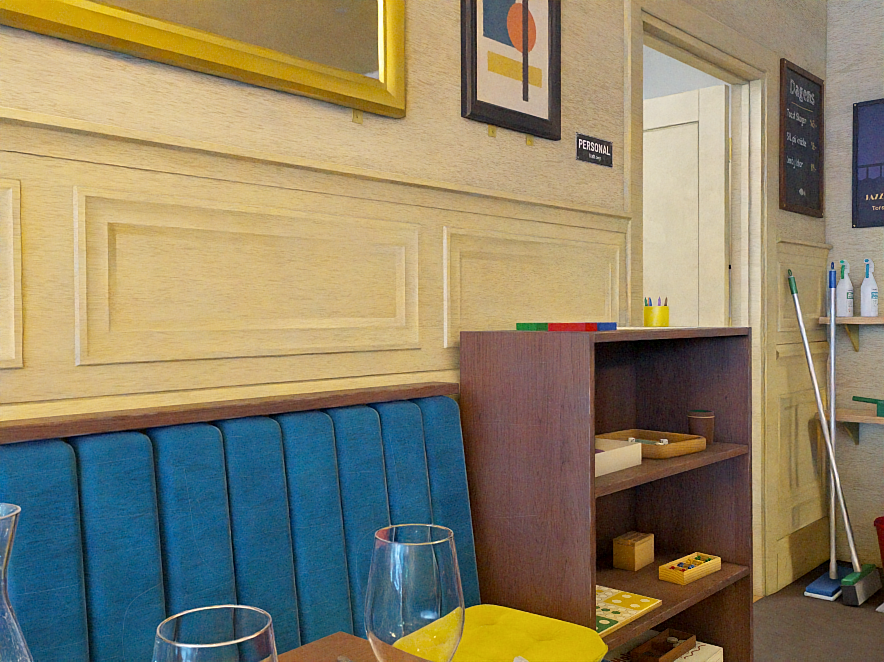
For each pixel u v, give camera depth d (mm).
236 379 1604
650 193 3713
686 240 3604
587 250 2487
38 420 1286
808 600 3419
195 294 1546
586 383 1802
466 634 1615
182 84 1526
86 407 1385
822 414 3541
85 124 1363
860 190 3882
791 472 3692
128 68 1452
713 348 2470
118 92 1439
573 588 1833
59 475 1258
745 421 2411
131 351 1445
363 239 1837
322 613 1570
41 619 1215
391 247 1902
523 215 2254
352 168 1780
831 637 3033
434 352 2008
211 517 1430
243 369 1615
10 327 1302
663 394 2578
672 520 2565
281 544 1524
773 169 3487
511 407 1937
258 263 1646
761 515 3456
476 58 2102
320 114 1759
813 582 3534
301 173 1700
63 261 1365
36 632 1208
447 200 2030
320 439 1620
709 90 3522
